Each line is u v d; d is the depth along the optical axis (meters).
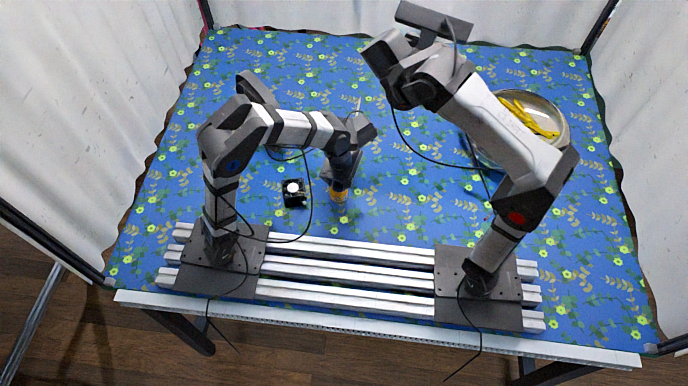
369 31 1.551
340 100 1.396
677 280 0.977
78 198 0.986
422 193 1.206
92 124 1.024
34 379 1.815
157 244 1.134
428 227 1.150
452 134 1.316
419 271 1.085
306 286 1.026
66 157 0.939
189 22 1.446
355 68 1.473
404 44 0.656
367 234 1.141
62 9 0.885
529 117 1.285
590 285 1.062
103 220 1.084
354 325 1.020
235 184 0.828
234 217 0.909
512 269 1.036
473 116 0.619
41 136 0.867
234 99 0.753
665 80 1.074
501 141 0.621
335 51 1.520
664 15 1.128
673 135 1.029
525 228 0.687
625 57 1.273
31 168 0.843
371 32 1.548
